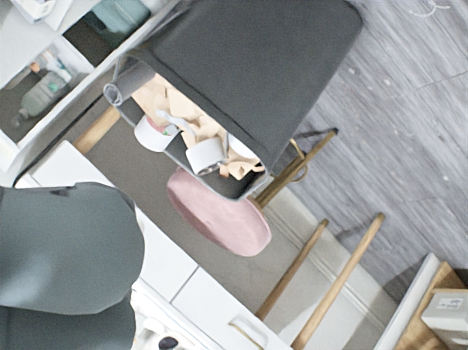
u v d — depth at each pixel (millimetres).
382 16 1257
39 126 1412
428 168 1572
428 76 1309
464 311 1619
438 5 1133
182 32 1095
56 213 58
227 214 1485
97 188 65
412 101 1410
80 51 1857
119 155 1895
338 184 1939
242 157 1196
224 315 1508
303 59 1173
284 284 2044
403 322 1787
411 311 1810
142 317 1752
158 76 1098
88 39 1877
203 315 1479
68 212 59
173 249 1465
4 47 1297
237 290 2037
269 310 2001
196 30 1107
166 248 1456
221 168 1287
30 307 61
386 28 1278
